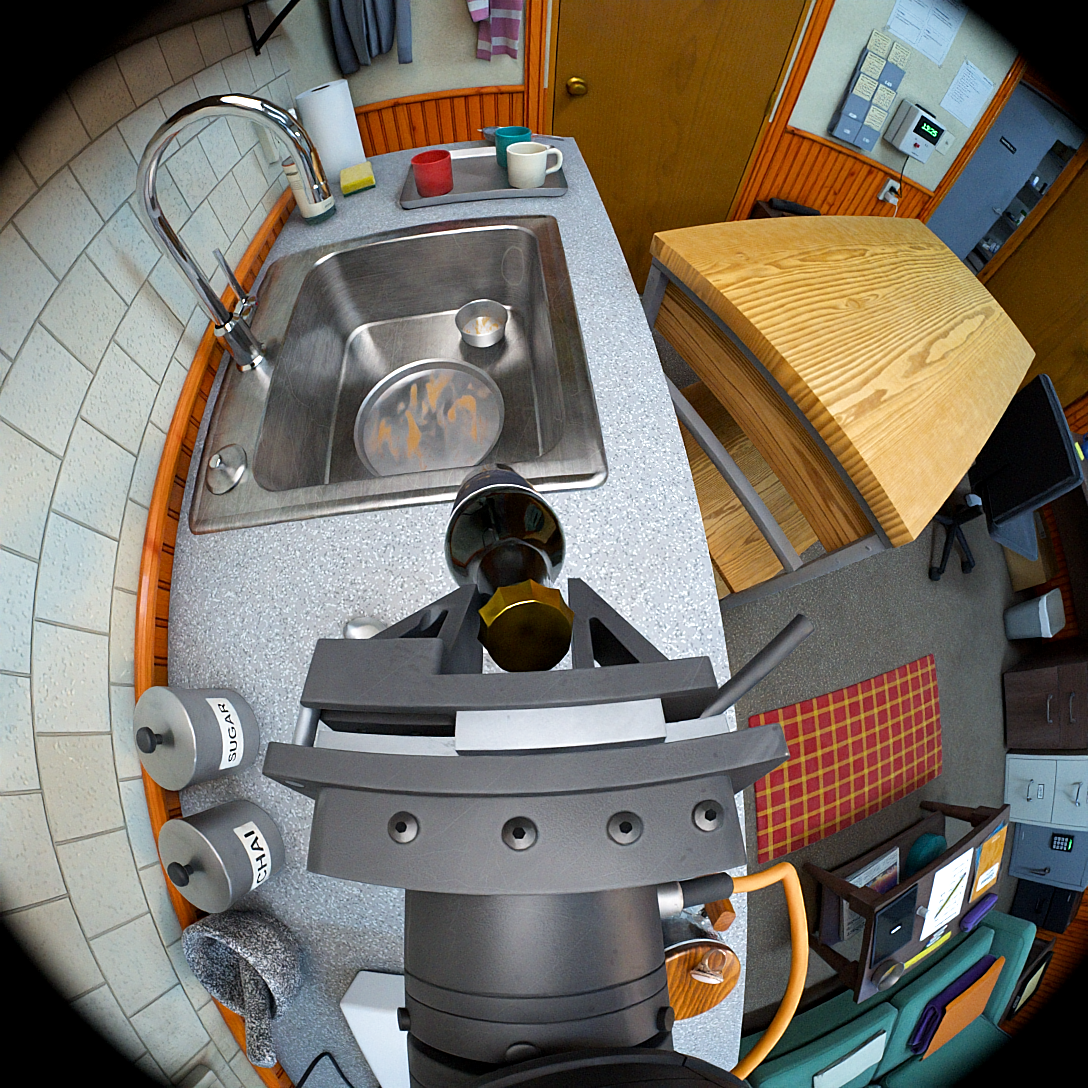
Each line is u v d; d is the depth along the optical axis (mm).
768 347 415
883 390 405
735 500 908
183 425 380
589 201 588
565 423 440
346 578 381
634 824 60
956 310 510
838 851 1059
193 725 238
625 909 57
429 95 735
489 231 554
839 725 1201
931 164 771
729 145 958
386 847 58
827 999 811
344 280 581
